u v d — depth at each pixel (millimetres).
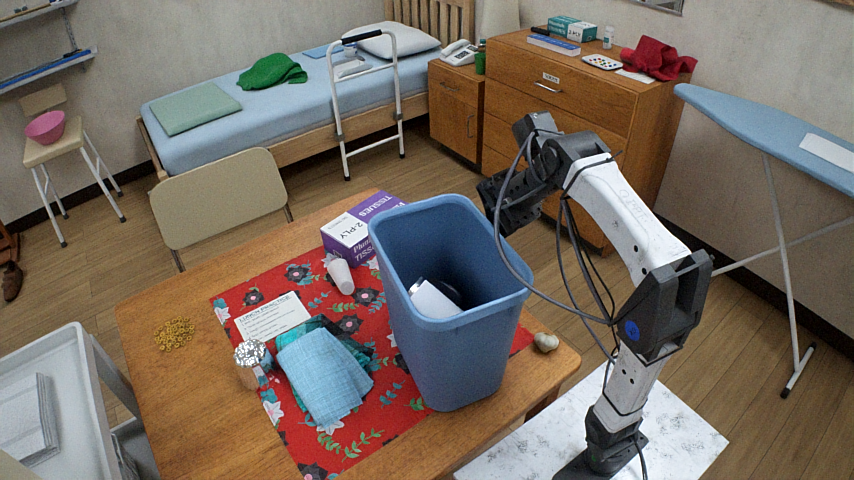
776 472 1340
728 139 1794
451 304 828
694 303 522
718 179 1913
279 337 944
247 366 841
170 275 2218
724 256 2033
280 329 996
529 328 977
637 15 1885
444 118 2729
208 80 2807
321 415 818
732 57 1622
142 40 2517
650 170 2008
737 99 1533
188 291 1095
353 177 2805
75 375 835
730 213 1927
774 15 1407
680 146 2008
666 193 2182
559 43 1926
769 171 1434
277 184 1495
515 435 842
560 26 2084
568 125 1933
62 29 2181
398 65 2760
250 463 769
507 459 807
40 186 2209
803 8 1309
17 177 2411
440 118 2762
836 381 1570
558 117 1960
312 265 1149
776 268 1826
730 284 2019
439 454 778
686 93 1559
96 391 788
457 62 2508
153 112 2454
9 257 2309
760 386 1603
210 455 779
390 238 840
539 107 2025
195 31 2693
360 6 3292
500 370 797
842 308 1609
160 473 747
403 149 2917
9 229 2512
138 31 2472
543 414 871
